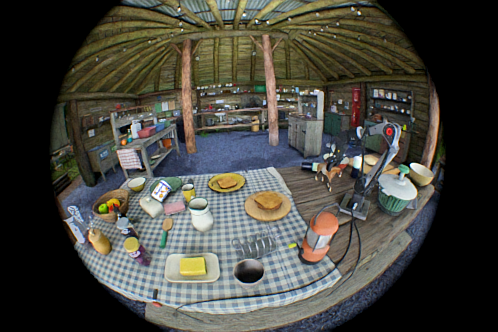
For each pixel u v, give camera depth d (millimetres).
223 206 706
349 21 1501
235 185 866
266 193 724
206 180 954
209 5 1468
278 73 5246
